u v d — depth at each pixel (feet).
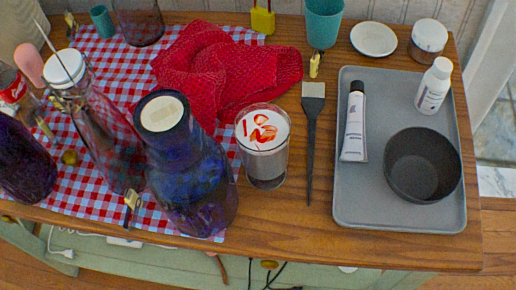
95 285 4.281
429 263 1.658
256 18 2.304
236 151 1.994
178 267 3.564
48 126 2.097
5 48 2.206
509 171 4.610
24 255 4.480
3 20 2.042
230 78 2.107
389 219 1.758
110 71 2.314
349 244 1.733
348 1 2.400
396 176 1.833
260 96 2.098
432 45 2.052
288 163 1.948
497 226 4.289
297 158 1.958
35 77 2.205
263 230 1.793
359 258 1.699
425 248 1.693
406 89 2.100
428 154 1.836
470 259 1.645
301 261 1.748
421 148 1.841
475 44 2.413
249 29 2.397
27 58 2.069
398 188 1.636
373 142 1.955
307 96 2.113
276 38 2.353
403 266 1.669
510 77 5.354
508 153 4.748
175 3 2.607
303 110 2.091
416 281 2.221
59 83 1.284
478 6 2.206
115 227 1.837
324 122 2.048
